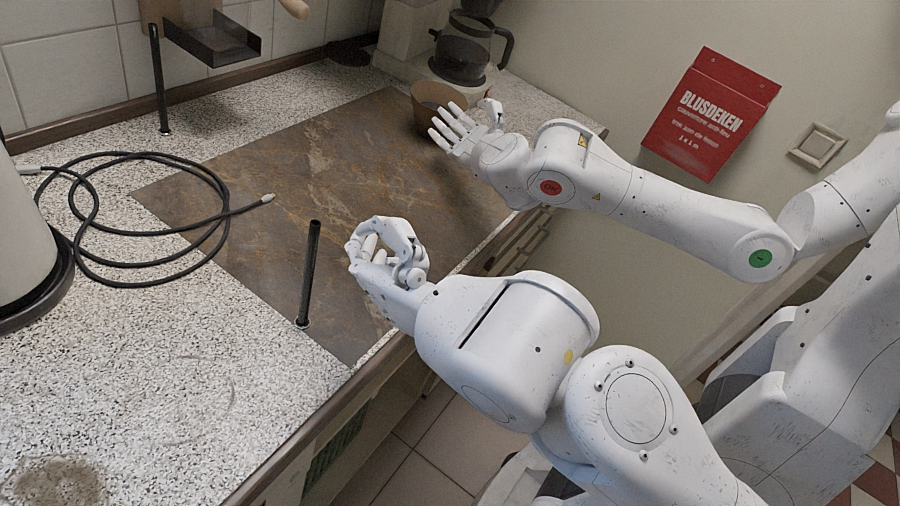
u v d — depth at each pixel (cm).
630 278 154.8
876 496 193.6
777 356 65.1
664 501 32.0
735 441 62.5
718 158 119.9
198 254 68.8
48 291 57.1
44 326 56.2
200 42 74.3
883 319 50.8
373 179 90.6
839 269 234.1
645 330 161.3
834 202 65.8
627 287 157.0
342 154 92.9
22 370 52.5
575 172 65.6
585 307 35.2
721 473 33.8
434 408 164.8
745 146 120.5
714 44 113.6
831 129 109.5
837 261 232.9
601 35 125.0
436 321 38.2
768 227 67.6
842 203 65.3
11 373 52.0
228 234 72.6
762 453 61.1
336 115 100.9
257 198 79.1
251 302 66.2
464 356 33.7
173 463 50.8
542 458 126.0
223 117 90.3
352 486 141.1
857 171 65.1
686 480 32.3
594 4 122.3
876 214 64.0
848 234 66.0
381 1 122.0
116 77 78.3
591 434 31.4
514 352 33.2
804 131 112.1
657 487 31.7
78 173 70.6
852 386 54.4
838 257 231.9
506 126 118.2
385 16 110.4
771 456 60.6
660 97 125.0
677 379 162.4
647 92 126.0
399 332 69.8
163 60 83.3
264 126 92.0
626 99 129.5
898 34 96.9
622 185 67.9
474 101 117.5
